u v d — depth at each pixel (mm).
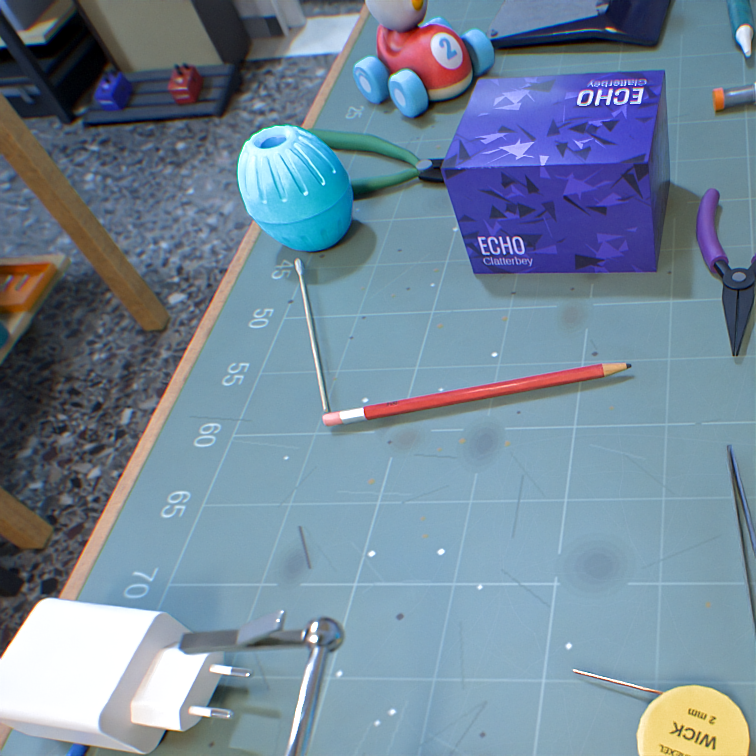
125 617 320
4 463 1740
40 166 1586
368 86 595
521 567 361
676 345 431
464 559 367
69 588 381
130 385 1841
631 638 336
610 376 423
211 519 396
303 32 2789
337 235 498
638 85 450
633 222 439
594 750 310
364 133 590
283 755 323
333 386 441
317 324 472
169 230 2184
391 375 441
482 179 427
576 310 455
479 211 444
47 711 300
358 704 332
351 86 632
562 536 369
